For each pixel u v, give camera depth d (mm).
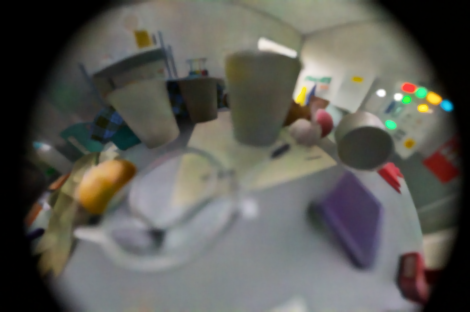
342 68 546
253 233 51
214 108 178
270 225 54
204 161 93
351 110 708
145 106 69
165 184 72
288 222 55
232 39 650
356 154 81
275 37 675
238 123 95
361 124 59
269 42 770
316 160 103
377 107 423
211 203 63
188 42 530
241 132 103
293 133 116
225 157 98
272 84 53
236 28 522
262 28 549
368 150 64
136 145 134
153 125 92
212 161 87
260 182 77
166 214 54
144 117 77
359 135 67
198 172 82
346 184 63
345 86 621
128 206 53
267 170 86
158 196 63
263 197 68
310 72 1001
